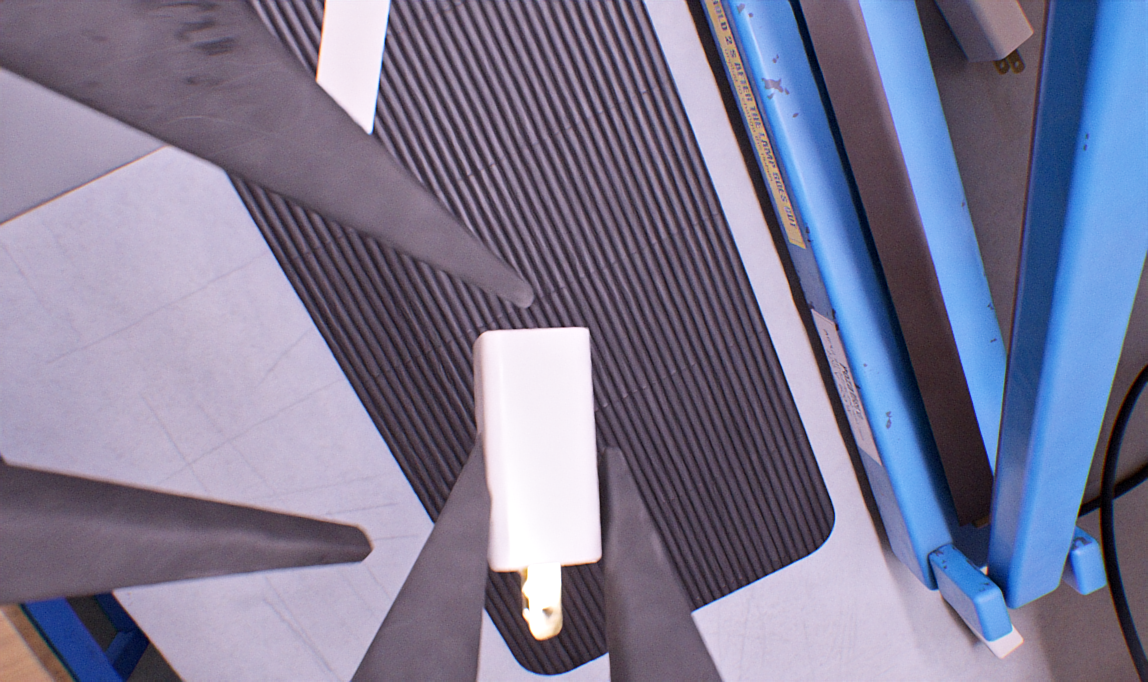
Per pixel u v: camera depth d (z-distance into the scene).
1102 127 0.222
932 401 0.434
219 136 0.099
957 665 0.581
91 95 0.090
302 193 0.110
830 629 0.552
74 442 0.431
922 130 0.396
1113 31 0.202
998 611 0.433
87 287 0.408
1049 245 0.263
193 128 0.097
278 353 0.434
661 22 0.413
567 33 0.404
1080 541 0.434
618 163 0.428
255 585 0.473
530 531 0.155
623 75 0.415
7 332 0.408
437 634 0.125
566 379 0.160
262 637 0.485
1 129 0.380
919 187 0.405
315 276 0.421
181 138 0.097
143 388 0.428
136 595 0.463
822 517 0.518
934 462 0.457
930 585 0.486
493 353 0.157
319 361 0.439
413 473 0.463
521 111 0.412
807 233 0.408
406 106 0.402
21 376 0.416
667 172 0.434
